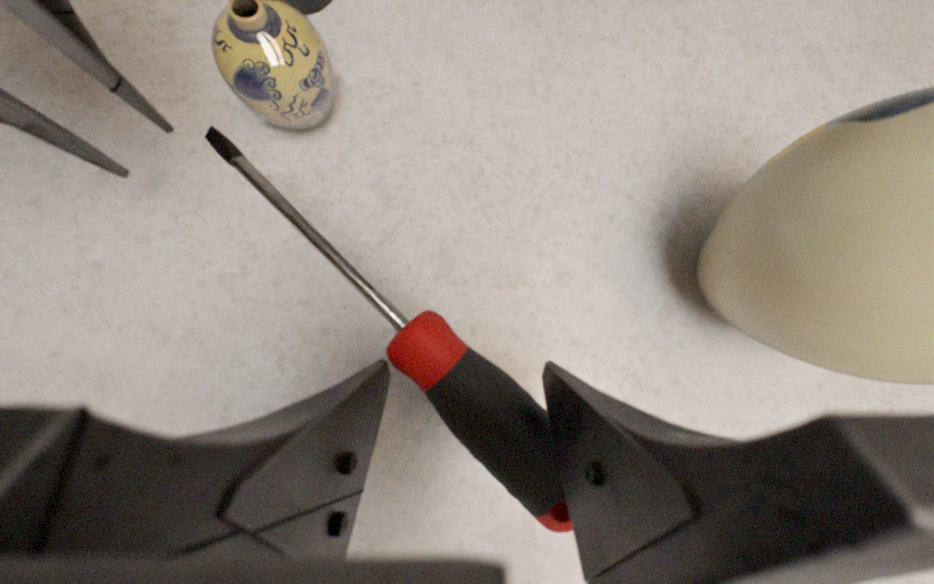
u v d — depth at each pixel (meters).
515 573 0.204
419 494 0.203
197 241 0.205
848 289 0.127
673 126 0.255
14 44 0.206
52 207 0.198
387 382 0.145
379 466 0.202
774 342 0.170
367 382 0.117
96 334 0.193
